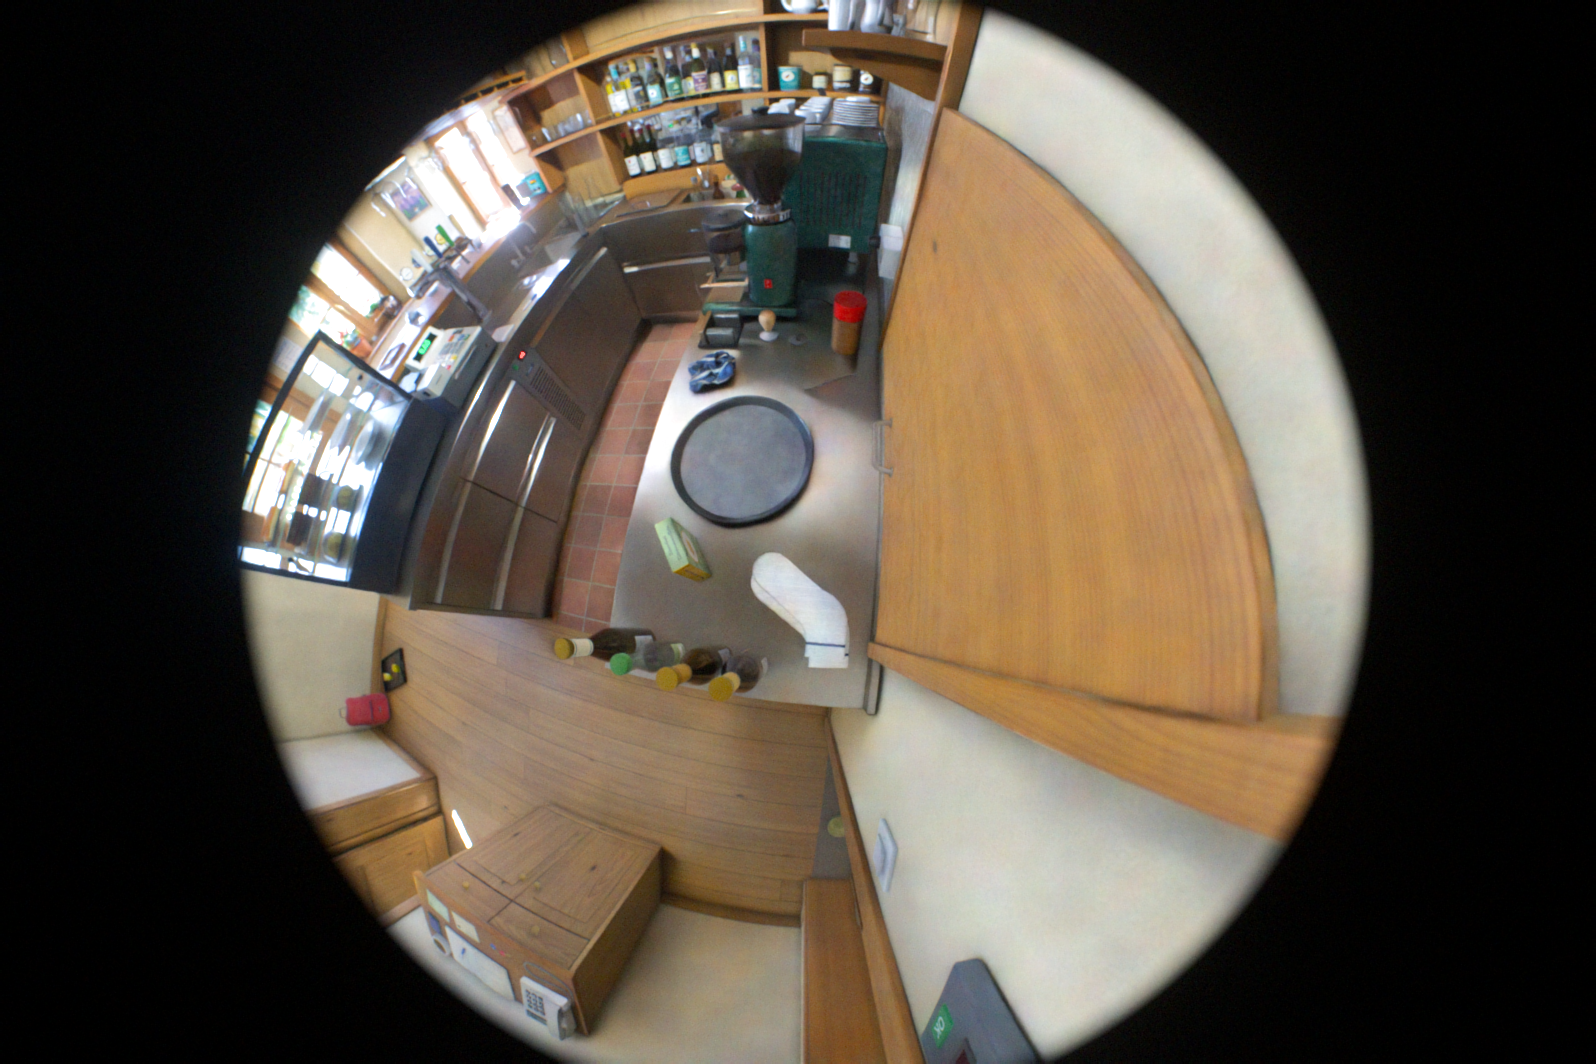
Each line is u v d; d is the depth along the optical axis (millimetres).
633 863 1001
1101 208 91
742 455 739
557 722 1372
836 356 821
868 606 663
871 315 870
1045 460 164
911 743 382
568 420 1442
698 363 788
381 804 693
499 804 1200
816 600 659
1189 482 70
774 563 678
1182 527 74
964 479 284
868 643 615
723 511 706
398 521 643
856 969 634
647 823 1258
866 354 825
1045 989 58
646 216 1135
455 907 360
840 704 616
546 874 735
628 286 1595
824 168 579
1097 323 107
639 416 1809
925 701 367
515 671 1427
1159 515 85
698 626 651
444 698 1344
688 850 1227
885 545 606
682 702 1430
